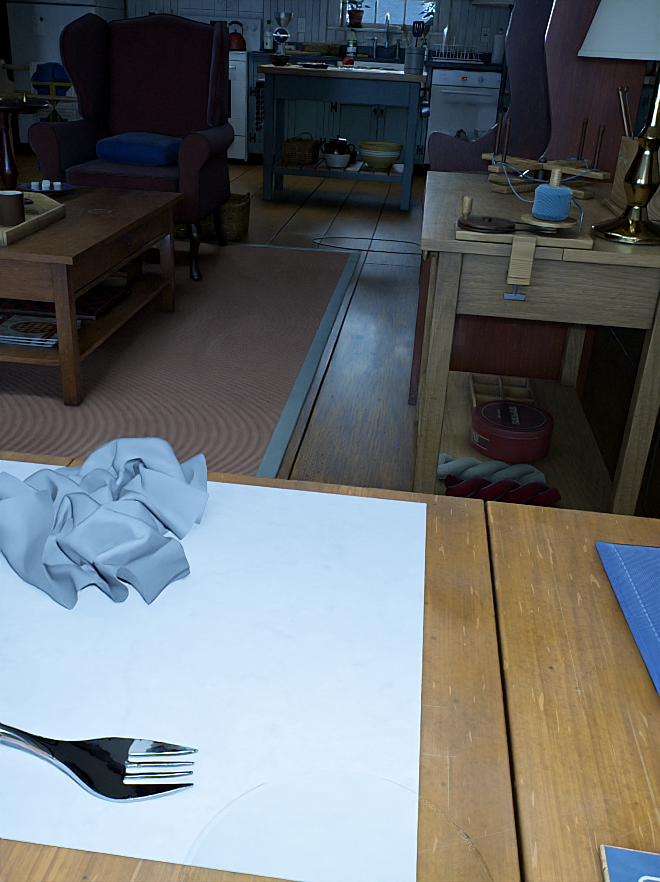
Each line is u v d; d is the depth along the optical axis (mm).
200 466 544
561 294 1557
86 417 2439
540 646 438
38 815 328
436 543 524
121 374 2756
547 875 316
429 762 363
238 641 428
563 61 2203
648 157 1519
